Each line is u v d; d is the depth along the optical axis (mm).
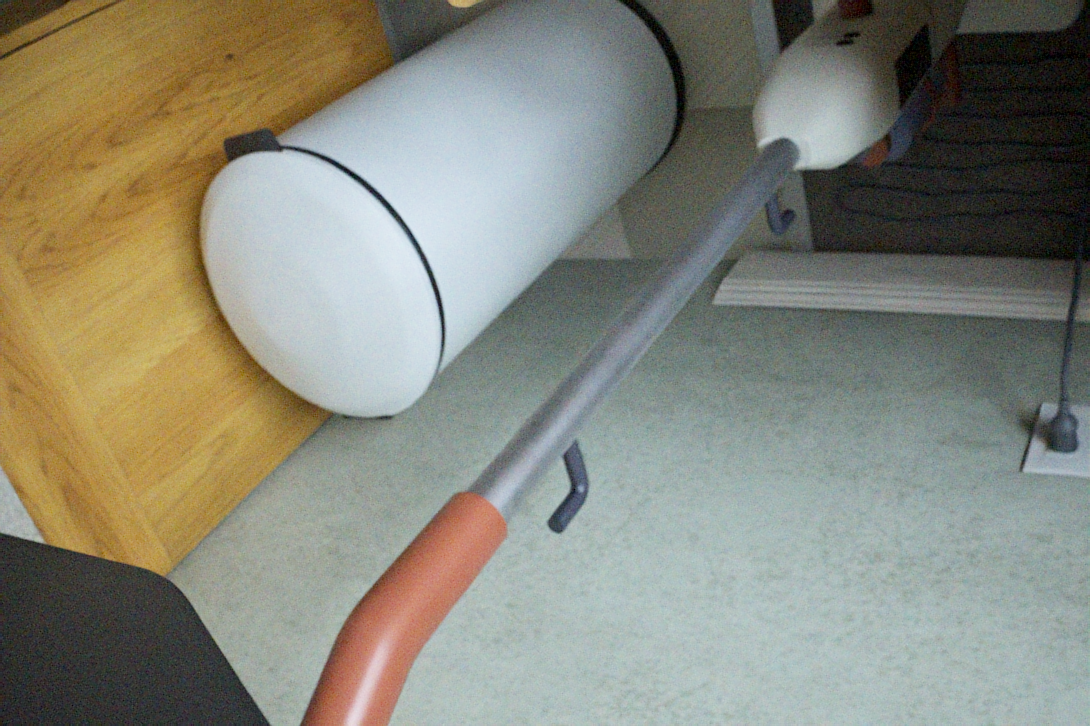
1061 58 1162
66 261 1067
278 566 1194
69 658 64
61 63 1027
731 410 1236
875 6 927
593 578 1057
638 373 1349
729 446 1181
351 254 994
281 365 1136
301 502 1290
